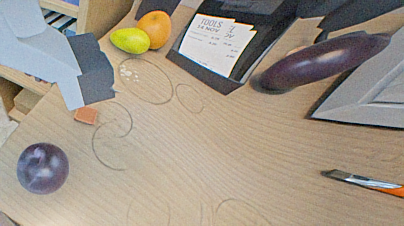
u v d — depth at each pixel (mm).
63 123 286
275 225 251
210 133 291
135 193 262
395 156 283
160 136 285
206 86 321
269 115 304
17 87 923
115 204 258
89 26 307
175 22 371
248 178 270
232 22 349
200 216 253
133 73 316
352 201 264
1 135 1073
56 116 289
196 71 324
